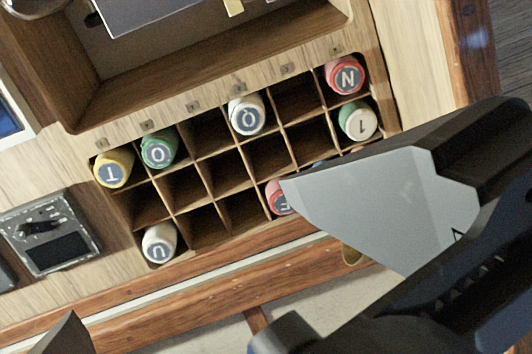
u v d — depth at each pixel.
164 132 0.698
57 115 0.672
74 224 0.725
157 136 0.682
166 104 0.676
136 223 0.793
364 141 0.748
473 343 0.095
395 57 0.620
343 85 0.671
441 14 0.399
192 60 0.792
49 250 0.740
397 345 0.075
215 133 0.791
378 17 0.629
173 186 0.832
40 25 0.726
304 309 0.812
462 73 0.416
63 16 0.830
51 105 0.665
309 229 0.777
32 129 0.649
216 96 0.678
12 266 0.769
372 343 0.076
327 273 0.768
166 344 0.824
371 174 0.132
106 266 0.784
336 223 0.161
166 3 0.281
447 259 0.100
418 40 0.507
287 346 0.078
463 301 0.108
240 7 0.660
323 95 0.761
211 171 0.827
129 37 0.872
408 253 0.138
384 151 0.124
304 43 0.658
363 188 0.138
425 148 0.110
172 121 0.688
